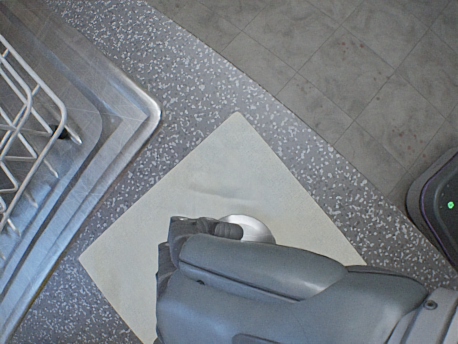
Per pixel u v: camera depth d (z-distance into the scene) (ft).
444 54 3.385
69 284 0.895
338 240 0.776
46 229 0.896
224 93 0.816
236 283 0.316
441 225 2.730
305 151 0.788
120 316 0.870
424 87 3.448
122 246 0.861
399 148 3.519
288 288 0.289
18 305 0.919
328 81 3.635
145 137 0.836
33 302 0.920
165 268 0.432
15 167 0.938
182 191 0.833
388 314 0.232
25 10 0.913
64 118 0.812
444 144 3.423
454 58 3.362
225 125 0.814
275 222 0.798
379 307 0.239
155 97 0.843
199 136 0.827
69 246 0.885
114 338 0.875
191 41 0.828
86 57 0.866
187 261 0.349
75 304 0.893
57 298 0.904
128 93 0.844
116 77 0.848
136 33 0.852
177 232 0.415
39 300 0.916
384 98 3.535
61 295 0.901
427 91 3.443
